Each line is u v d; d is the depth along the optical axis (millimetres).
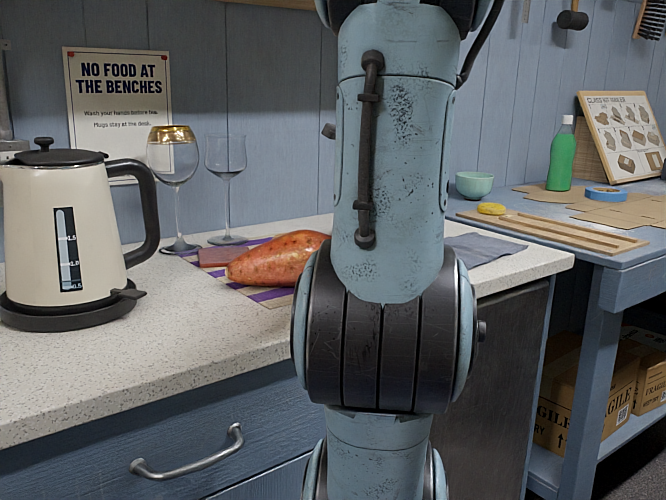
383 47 337
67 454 652
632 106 2176
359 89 349
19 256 776
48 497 650
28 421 600
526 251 1207
